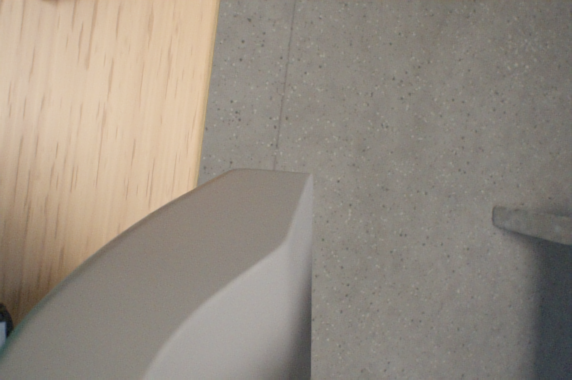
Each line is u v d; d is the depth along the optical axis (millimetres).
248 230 111
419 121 1418
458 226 1488
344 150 1346
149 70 265
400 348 1449
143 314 93
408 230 1430
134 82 263
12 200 248
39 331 90
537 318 1619
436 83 1428
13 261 250
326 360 1372
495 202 1528
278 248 107
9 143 245
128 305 94
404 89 1395
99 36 256
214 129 1227
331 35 1312
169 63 268
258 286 105
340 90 1331
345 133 1344
